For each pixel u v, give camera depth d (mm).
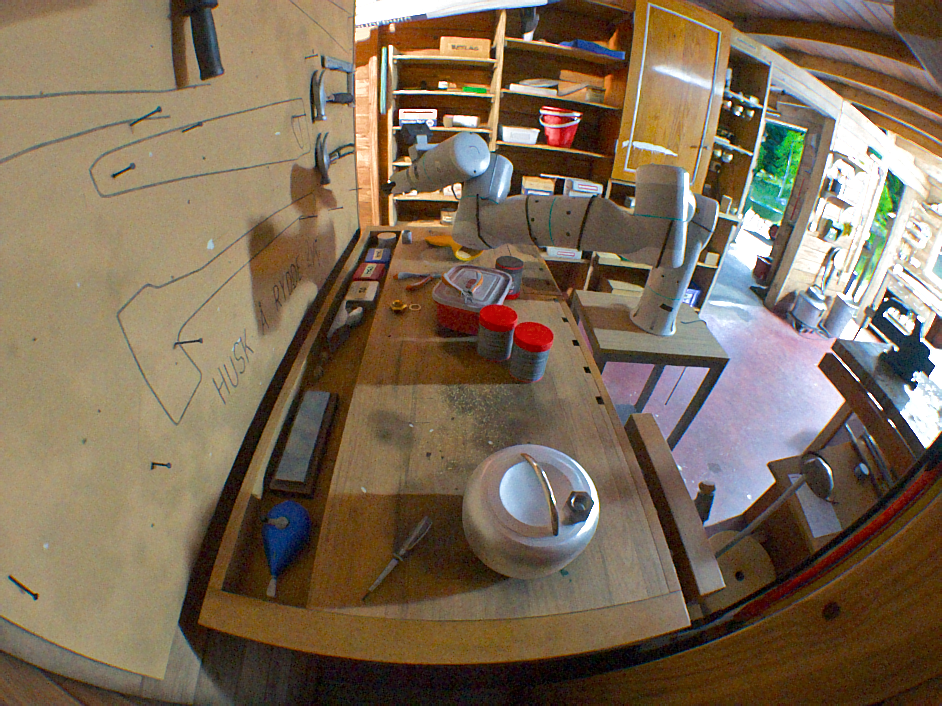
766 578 842
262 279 615
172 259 358
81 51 139
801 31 936
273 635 319
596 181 2013
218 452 470
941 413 381
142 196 287
